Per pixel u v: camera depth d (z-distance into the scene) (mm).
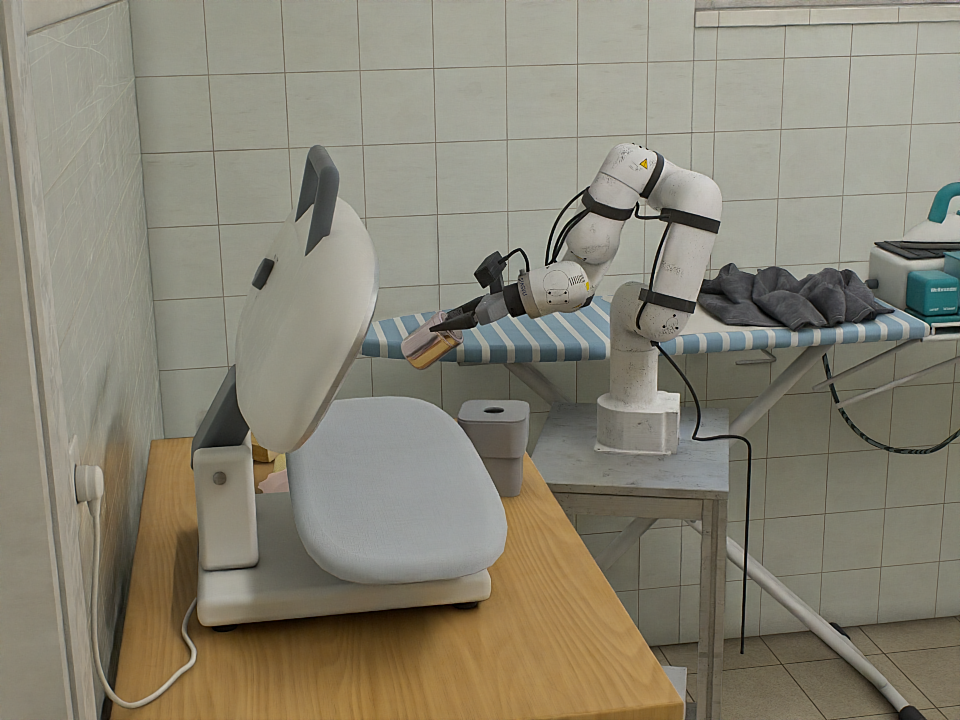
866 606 3359
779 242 3067
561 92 2892
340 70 2801
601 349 2566
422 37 2812
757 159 3007
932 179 3091
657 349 2363
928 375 3221
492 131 2888
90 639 1461
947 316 2743
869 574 3336
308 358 1432
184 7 2716
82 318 1577
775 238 3063
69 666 1252
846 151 3038
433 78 2838
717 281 2836
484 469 1792
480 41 2835
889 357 3191
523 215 2948
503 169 2914
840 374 2948
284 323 1501
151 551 1882
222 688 1522
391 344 2599
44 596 1218
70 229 1518
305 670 1558
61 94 1515
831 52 2972
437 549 1540
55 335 1237
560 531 1925
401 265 2930
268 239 2866
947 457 3288
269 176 2832
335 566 1520
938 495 3311
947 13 2987
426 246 2929
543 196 2945
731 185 3012
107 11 2189
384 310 2950
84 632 1305
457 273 2957
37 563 1209
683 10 2891
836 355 3165
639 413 2337
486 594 1683
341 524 1613
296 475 1772
